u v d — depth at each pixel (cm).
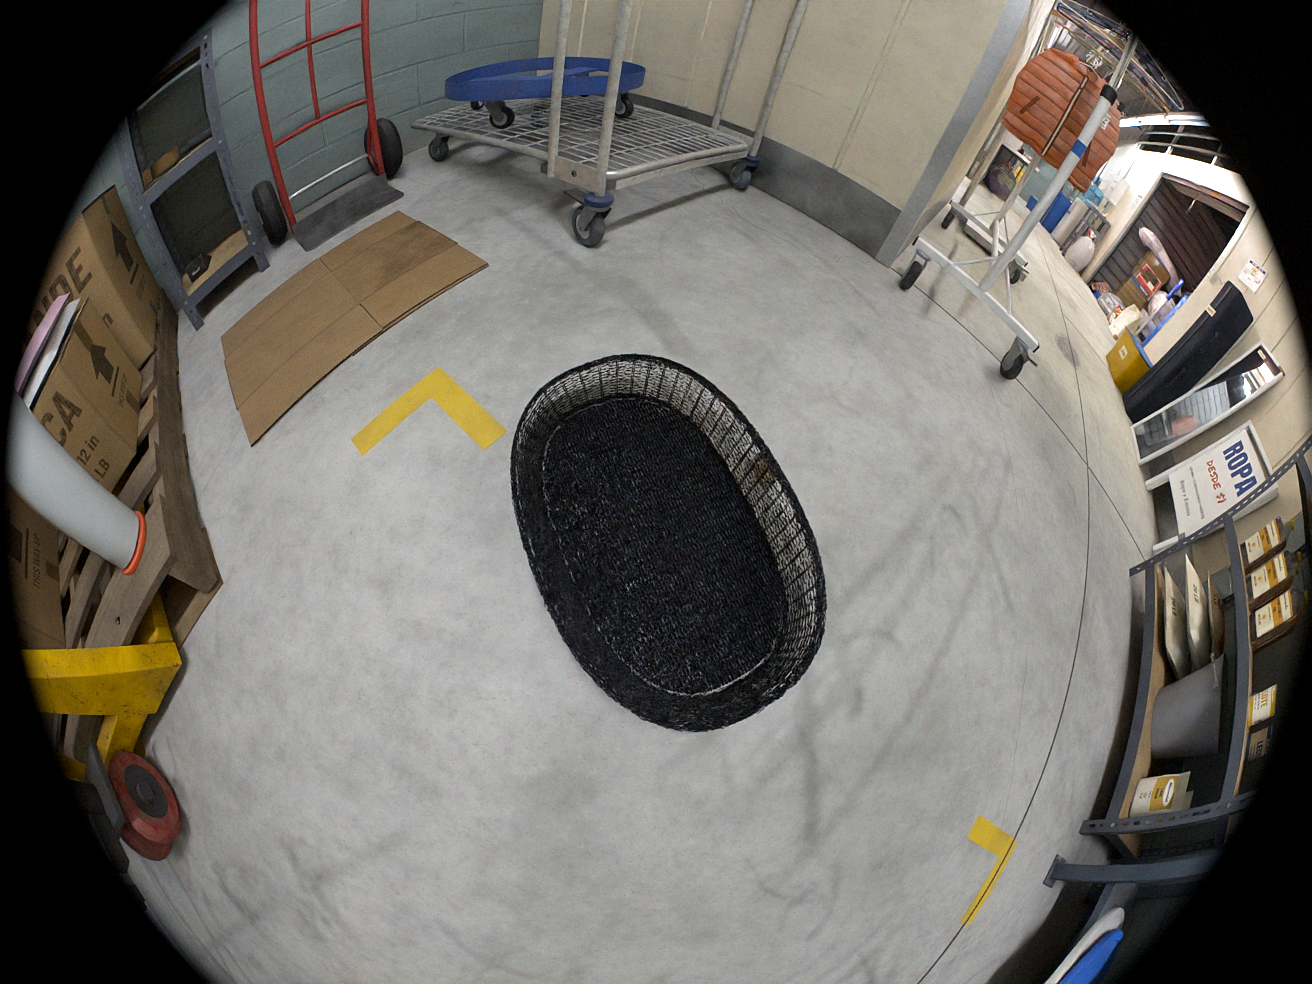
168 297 55.0
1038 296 153.5
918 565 65.0
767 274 91.8
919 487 72.2
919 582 63.7
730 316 82.0
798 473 68.3
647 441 65.5
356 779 37.7
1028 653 61.2
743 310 83.7
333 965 18.8
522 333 71.7
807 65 71.1
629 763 46.6
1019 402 95.2
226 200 55.6
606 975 31.1
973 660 59.0
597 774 45.3
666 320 78.4
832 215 107.7
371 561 50.9
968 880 40.1
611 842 41.5
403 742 41.9
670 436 66.6
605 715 48.8
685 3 67.5
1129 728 55.6
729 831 44.0
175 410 47.4
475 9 67.0
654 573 57.6
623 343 74.0
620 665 50.2
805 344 82.5
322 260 74.4
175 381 51.0
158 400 39.4
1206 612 40.9
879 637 58.5
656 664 52.3
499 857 37.8
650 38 84.8
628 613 54.8
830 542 64.0
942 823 45.7
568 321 74.5
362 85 66.5
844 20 51.9
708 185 111.3
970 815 46.3
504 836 39.4
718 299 83.9
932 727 53.1
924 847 43.8
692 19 72.5
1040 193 435.1
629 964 32.5
